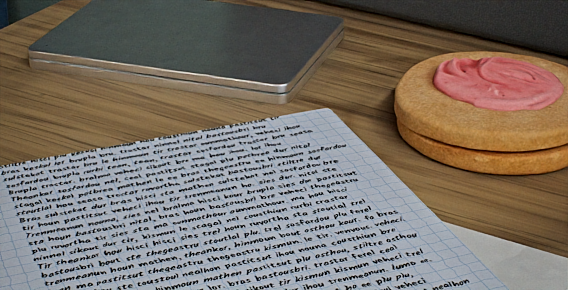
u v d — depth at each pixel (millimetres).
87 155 441
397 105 449
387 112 474
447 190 420
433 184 424
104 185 422
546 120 430
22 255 382
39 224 399
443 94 449
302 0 580
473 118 431
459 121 430
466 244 389
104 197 415
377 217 403
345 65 513
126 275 372
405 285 367
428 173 431
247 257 381
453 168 434
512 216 404
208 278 371
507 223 401
